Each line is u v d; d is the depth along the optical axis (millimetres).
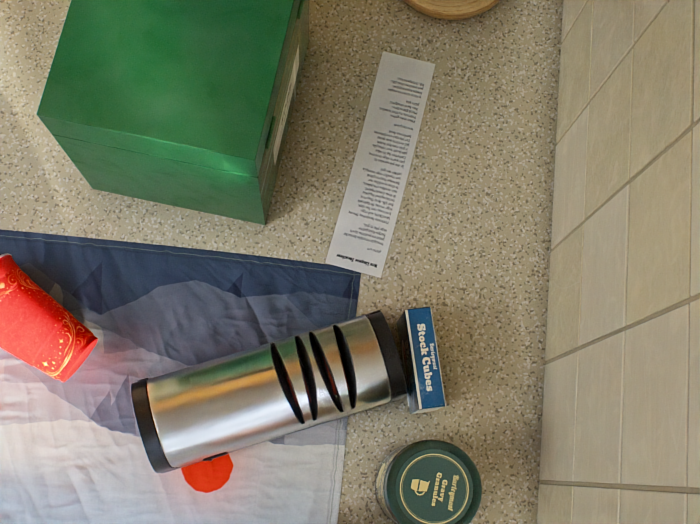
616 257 681
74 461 818
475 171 902
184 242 869
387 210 887
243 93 704
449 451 725
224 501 818
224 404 745
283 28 718
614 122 723
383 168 897
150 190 837
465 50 930
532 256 886
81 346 794
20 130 884
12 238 859
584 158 800
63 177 876
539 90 926
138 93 699
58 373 793
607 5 778
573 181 828
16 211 866
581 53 849
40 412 825
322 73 915
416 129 908
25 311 783
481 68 927
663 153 611
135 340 845
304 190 887
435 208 891
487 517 829
